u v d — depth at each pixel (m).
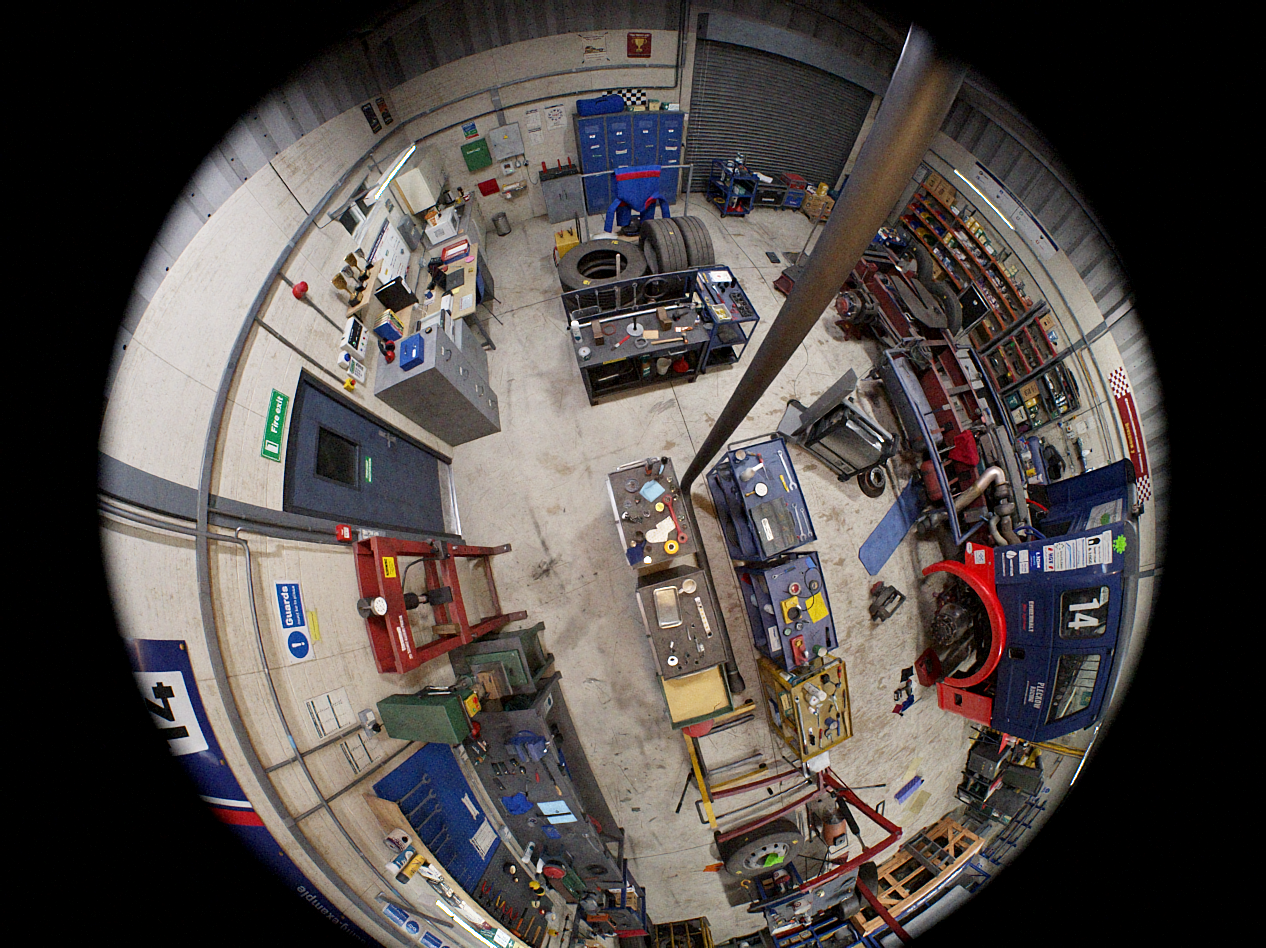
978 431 2.100
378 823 0.579
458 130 2.105
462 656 2.018
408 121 1.562
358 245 1.544
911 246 3.019
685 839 2.092
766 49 1.166
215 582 0.437
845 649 2.632
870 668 2.556
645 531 1.966
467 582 2.741
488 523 2.975
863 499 3.000
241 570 0.603
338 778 0.580
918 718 2.305
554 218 3.938
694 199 4.223
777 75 1.742
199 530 0.391
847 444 2.516
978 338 3.556
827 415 2.778
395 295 1.992
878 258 2.825
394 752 1.033
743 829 1.978
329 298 1.318
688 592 1.787
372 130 1.098
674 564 2.883
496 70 1.371
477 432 3.049
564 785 1.622
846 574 2.820
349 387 1.558
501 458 3.128
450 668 1.974
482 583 2.839
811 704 1.734
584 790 2.169
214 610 0.389
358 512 1.605
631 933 0.937
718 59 1.611
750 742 2.432
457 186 3.020
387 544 1.385
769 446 2.246
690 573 1.901
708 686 2.058
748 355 3.394
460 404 2.475
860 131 2.424
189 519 0.346
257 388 0.795
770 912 0.940
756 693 2.569
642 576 2.655
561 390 3.295
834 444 2.648
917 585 2.748
